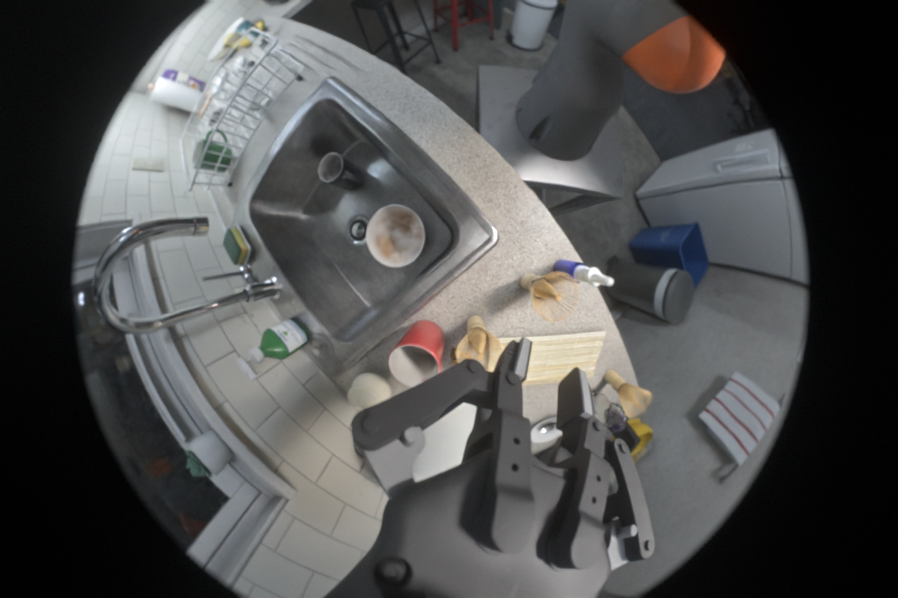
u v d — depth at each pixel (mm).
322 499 201
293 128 287
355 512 218
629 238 1022
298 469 215
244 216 346
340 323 424
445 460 214
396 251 491
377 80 252
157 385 114
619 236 1033
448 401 62
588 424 63
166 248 187
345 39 603
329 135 373
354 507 225
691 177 460
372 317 495
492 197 286
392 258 478
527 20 527
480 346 242
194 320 209
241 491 137
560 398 97
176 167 231
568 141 326
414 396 60
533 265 301
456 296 328
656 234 808
